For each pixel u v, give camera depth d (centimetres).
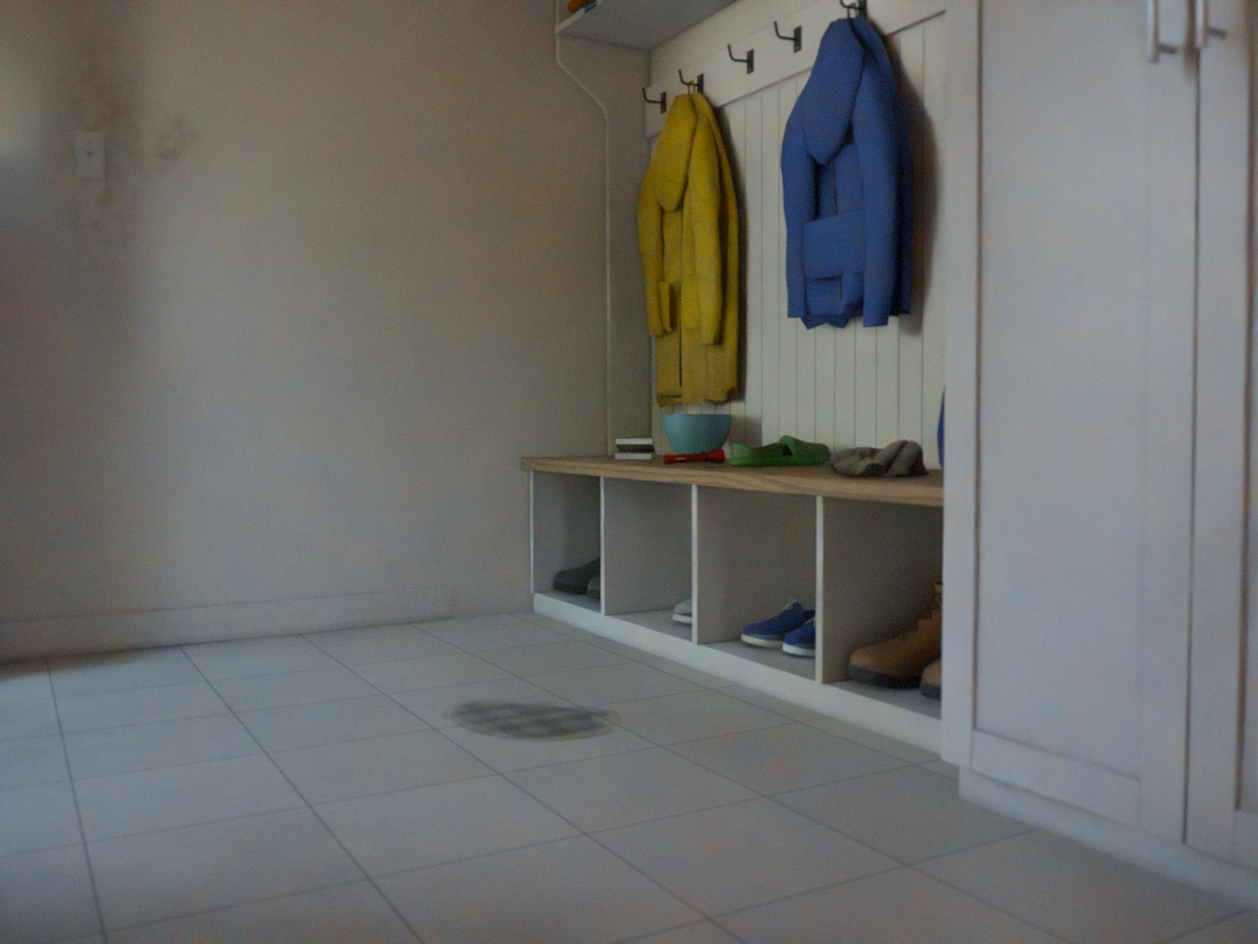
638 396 345.2
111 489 276.5
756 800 167.9
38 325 267.1
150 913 129.3
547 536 331.8
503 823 158.8
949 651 164.4
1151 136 133.3
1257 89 122.5
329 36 298.6
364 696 232.1
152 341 279.9
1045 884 136.5
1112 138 138.9
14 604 266.8
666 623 280.9
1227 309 125.6
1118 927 124.6
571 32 326.7
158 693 234.6
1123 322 138.4
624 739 200.4
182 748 195.1
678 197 309.7
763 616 262.6
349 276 303.8
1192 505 130.3
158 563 282.6
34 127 265.0
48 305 268.0
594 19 316.1
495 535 327.8
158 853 147.5
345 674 252.2
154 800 168.2
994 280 156.1
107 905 131.4
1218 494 127.2
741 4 300.8
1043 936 122.7
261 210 291.7
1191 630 131.1
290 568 299.0
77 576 273.4
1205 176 127.4
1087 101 141.9
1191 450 130.0
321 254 299.9
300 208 296.7
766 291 294.7
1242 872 129.7
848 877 139.3
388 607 311.3
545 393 334.0
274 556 296.8
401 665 261.3
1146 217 135.1
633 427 344.8
